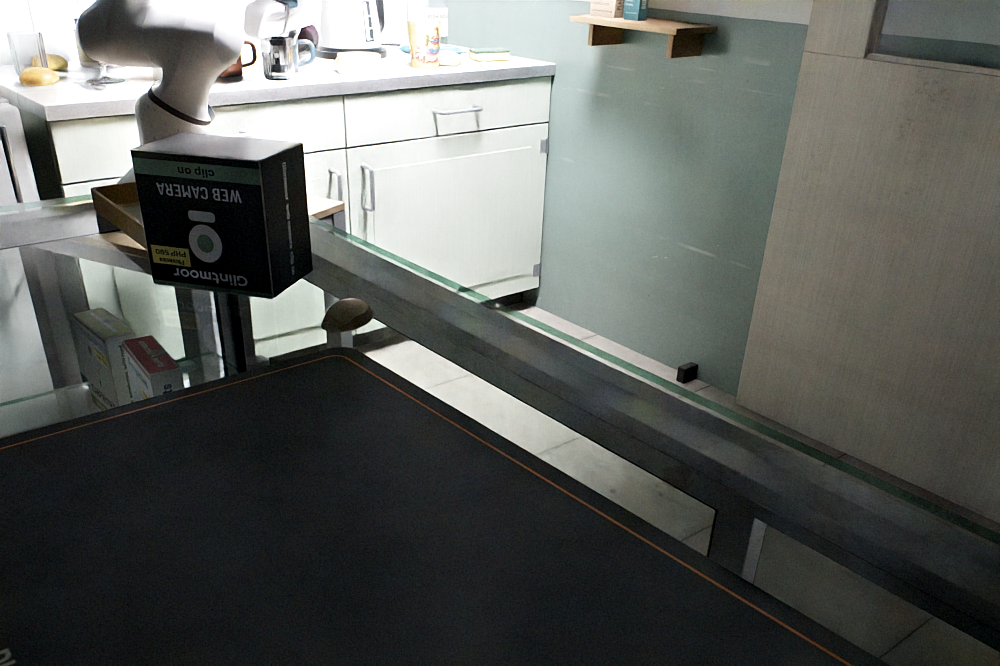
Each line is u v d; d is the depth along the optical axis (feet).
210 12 4.708
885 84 5.609
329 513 1.309
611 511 1.333
